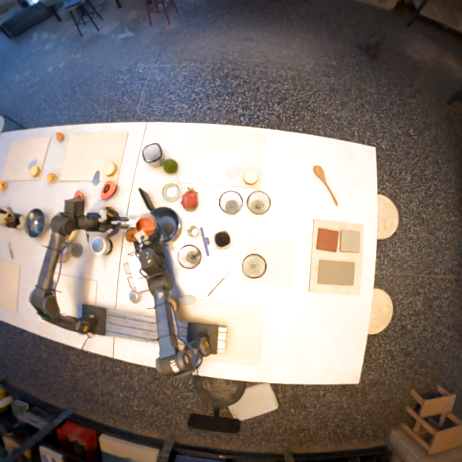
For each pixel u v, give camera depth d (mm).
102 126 1190
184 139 1175
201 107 2034
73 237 1091
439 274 1864
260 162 1156
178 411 1743
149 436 1709
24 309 1076
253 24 2166
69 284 1090
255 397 1758
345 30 2170
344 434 1707
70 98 2074
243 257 1110
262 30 2154
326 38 2147
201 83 2066
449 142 2014
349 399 1749
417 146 2001
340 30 2169
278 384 1773
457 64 2160
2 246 1116
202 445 1704
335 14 2205
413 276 1864
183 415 1739
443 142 2012
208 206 1136
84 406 1731
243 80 2069
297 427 1724
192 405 1751
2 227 1129
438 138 2017
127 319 1035
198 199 1140
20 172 1163
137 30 2175
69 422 1522
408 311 1830
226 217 1130
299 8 2209
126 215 1134
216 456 1521
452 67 2149
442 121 2042
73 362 1781
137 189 1147
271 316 1080
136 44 2145
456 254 1883
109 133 1180
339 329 1071
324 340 1066
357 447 1685
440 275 1862
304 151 1167
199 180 1146
